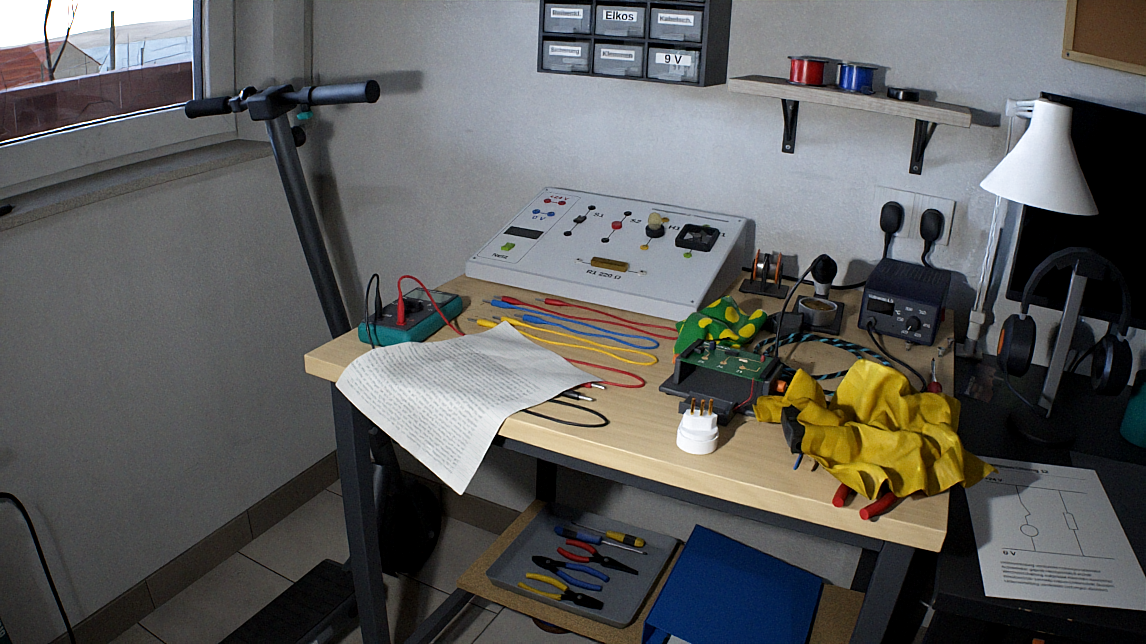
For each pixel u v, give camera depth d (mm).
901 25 1183
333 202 1851
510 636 1599
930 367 1049
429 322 1069
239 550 1786
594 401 929
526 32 1492
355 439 1055
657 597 1345
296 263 1828
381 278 1854
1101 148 949
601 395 944
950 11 1136
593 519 1659
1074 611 641
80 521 1341
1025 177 717
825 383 994
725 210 1429
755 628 1318
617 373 1002
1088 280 1013
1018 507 817
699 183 1436
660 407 921
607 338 1105
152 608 1533
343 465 1078
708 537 1525
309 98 1206
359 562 1138
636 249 1294
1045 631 648
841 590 1466
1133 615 625
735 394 934
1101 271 863
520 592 1436
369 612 1173
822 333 1154
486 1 1508
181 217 1479
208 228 1553
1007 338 951
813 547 1559
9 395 1160
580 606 1422
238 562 1743
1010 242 1207
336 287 1448
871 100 1095
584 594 1437
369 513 1116
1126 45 1005
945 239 1250
